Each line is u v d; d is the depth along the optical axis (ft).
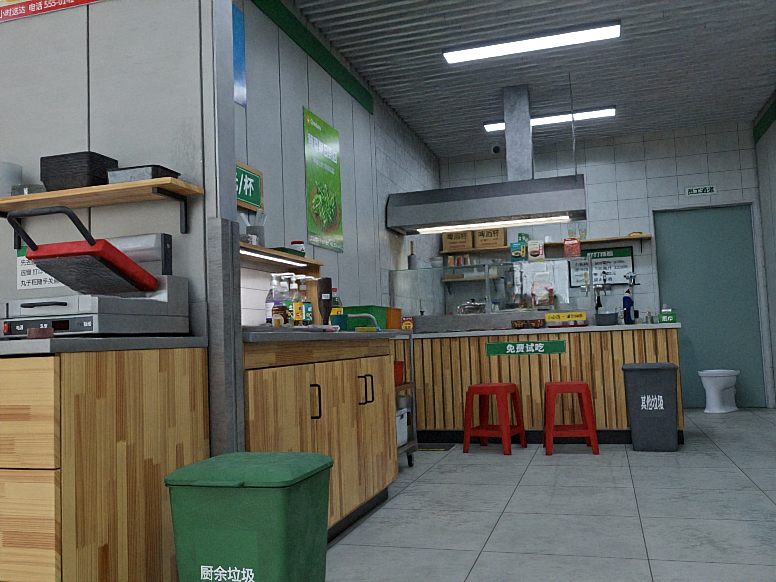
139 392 5.673
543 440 16.448
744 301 23.109
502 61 17.222
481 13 14.464
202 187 6.859
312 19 14.471
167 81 7.042
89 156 6.638
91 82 7.320
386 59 16.713
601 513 10.313
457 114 20.977
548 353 17.096
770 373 22.535
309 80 14.445
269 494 5.123
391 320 14.083
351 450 9.840
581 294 24.411
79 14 7.416
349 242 16.192
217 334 6.692
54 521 4.741
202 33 6.952
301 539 5.372
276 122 12.797
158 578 5.764
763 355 22.765
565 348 16.984
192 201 6.877
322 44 15.288
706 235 23.565
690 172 23.587
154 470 5.799
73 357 4.990
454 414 17.703
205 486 5.251
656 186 23.881
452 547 8.937
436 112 20.704
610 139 24.417
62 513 4.805
